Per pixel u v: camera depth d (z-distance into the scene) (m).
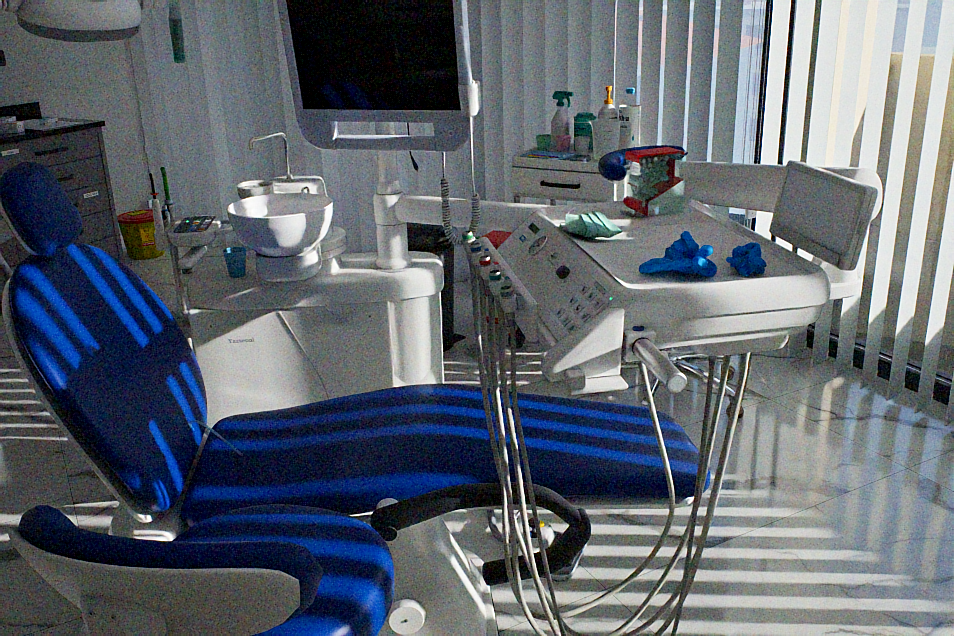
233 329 2.612
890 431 3.151
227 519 1.611
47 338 1.700
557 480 1.962
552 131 3.892
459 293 4.674
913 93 3.116
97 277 2.028
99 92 5.372
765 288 1.302
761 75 3.797
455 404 2.220
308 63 2.226
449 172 4.565
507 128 4.325
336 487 1.909
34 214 1.763
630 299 1.272
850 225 1.317
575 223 1.555
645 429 2.234
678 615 1.571
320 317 2.628
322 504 1.884
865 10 3.221
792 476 2.888
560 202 4.370
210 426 2.708
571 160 3.584
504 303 1.377
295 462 2.037
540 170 3.641
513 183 3.721
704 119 3.918
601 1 3.932
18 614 2.351
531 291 1.492
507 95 4.273
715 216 1.677
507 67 4.229
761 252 1.366
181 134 5.454
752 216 3.703
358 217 5.017
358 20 2.141
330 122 2.282
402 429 2.101
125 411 1.821
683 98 3.947
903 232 5.576
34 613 2.353
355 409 2.240
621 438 2.167
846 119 3.323
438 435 2.062
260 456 2.087
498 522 2.689
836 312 4.317
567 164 3.575
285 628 1.335
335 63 2.208
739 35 3.751
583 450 2.082
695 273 1.375
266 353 2.648
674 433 2.236
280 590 1.128
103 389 1.785
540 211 1.725
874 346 3.415
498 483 1.846
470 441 2.045
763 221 3.776
